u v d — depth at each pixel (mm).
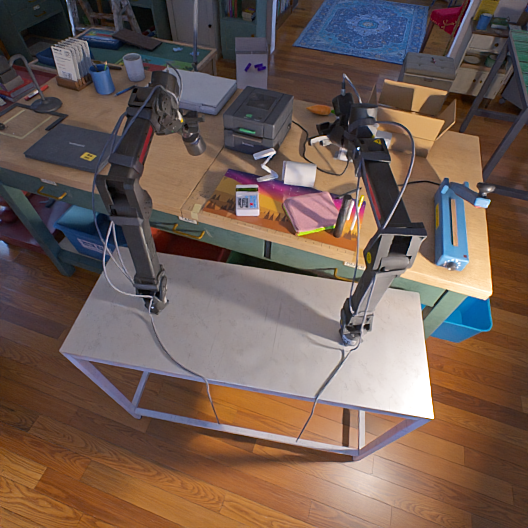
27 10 3241
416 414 881
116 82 1671
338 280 1128
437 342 1869
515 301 2044
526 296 2068
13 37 3267
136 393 1530
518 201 2585
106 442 1524
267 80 3604
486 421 1630
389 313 1058
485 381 1746
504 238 2351
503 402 1686
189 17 3595
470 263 1060
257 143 1293
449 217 1097
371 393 910
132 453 1501
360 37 4364
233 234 1227
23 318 1874
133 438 1537
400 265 700
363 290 806
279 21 4410
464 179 1307
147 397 1647
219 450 1520
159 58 2136
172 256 1164
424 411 886
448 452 1544
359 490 1446
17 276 2037
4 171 1396
